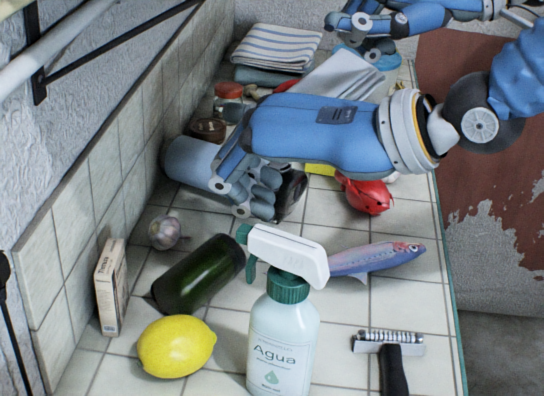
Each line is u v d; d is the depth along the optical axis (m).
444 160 1.855
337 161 0.641
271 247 0.623
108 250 0.784
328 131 0.650
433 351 0.813
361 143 0.629
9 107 0.563
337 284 0.915
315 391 0.749
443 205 1.940
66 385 0.729
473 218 1.952
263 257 0.634
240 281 0.909
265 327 0.666
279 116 0.679
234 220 1.032
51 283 0.682
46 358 0.686
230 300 0.875
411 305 0.886
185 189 1.099
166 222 0.934
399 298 0.897
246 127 0.703
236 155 0.692
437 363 0.795
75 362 0.761
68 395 0.717
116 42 0.572
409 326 0.850
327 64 1.279
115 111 0.850
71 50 0.688
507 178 1.859
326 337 0.826
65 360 0.746
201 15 1.281
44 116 0.642
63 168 0.711
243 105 0.792
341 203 1.091
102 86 0.803
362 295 0.898
